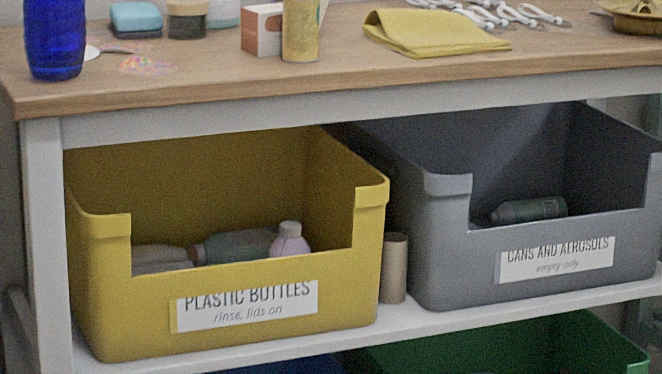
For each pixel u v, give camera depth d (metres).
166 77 1.622
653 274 2.048
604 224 1.971
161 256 1.971
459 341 2.344
